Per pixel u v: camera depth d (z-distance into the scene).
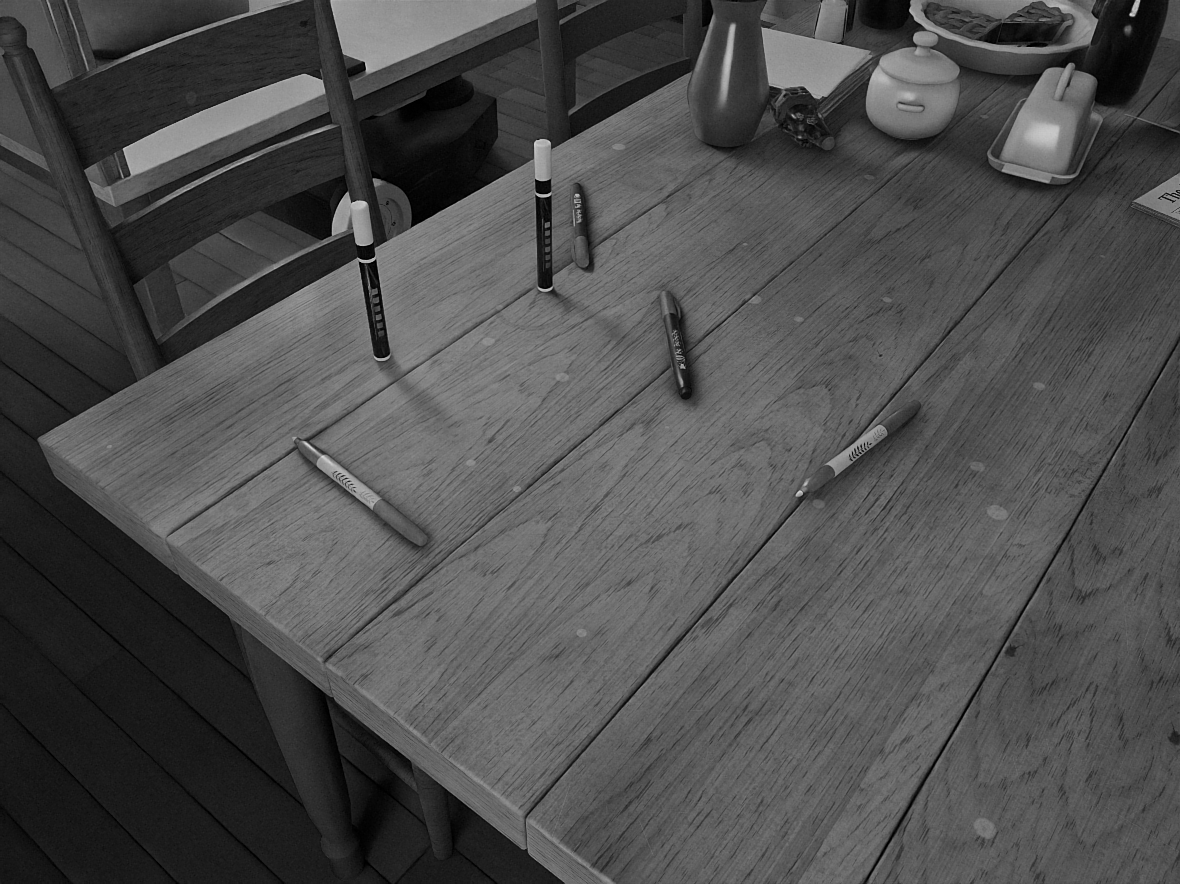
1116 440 0.771
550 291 0.906
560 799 0.548
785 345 0.852
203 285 2.244
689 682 0.605
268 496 0.713
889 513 0.710
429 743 0.573
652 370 0.825
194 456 0.742
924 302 0.903
